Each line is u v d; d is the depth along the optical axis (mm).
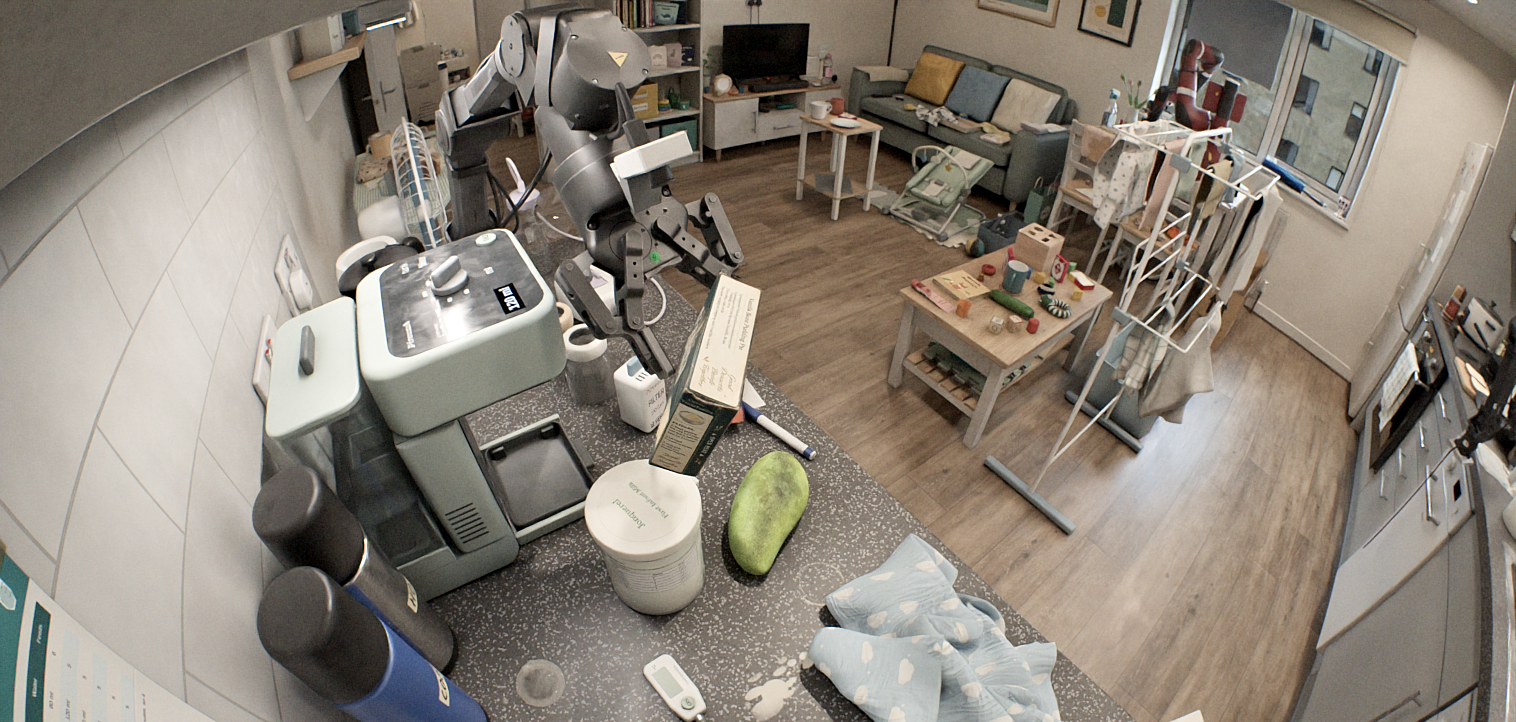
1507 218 979
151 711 107
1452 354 1086
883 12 4359
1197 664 1255
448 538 511
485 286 444
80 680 70
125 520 150
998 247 2963
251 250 486
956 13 3916
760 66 3808
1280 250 2611
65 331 126
